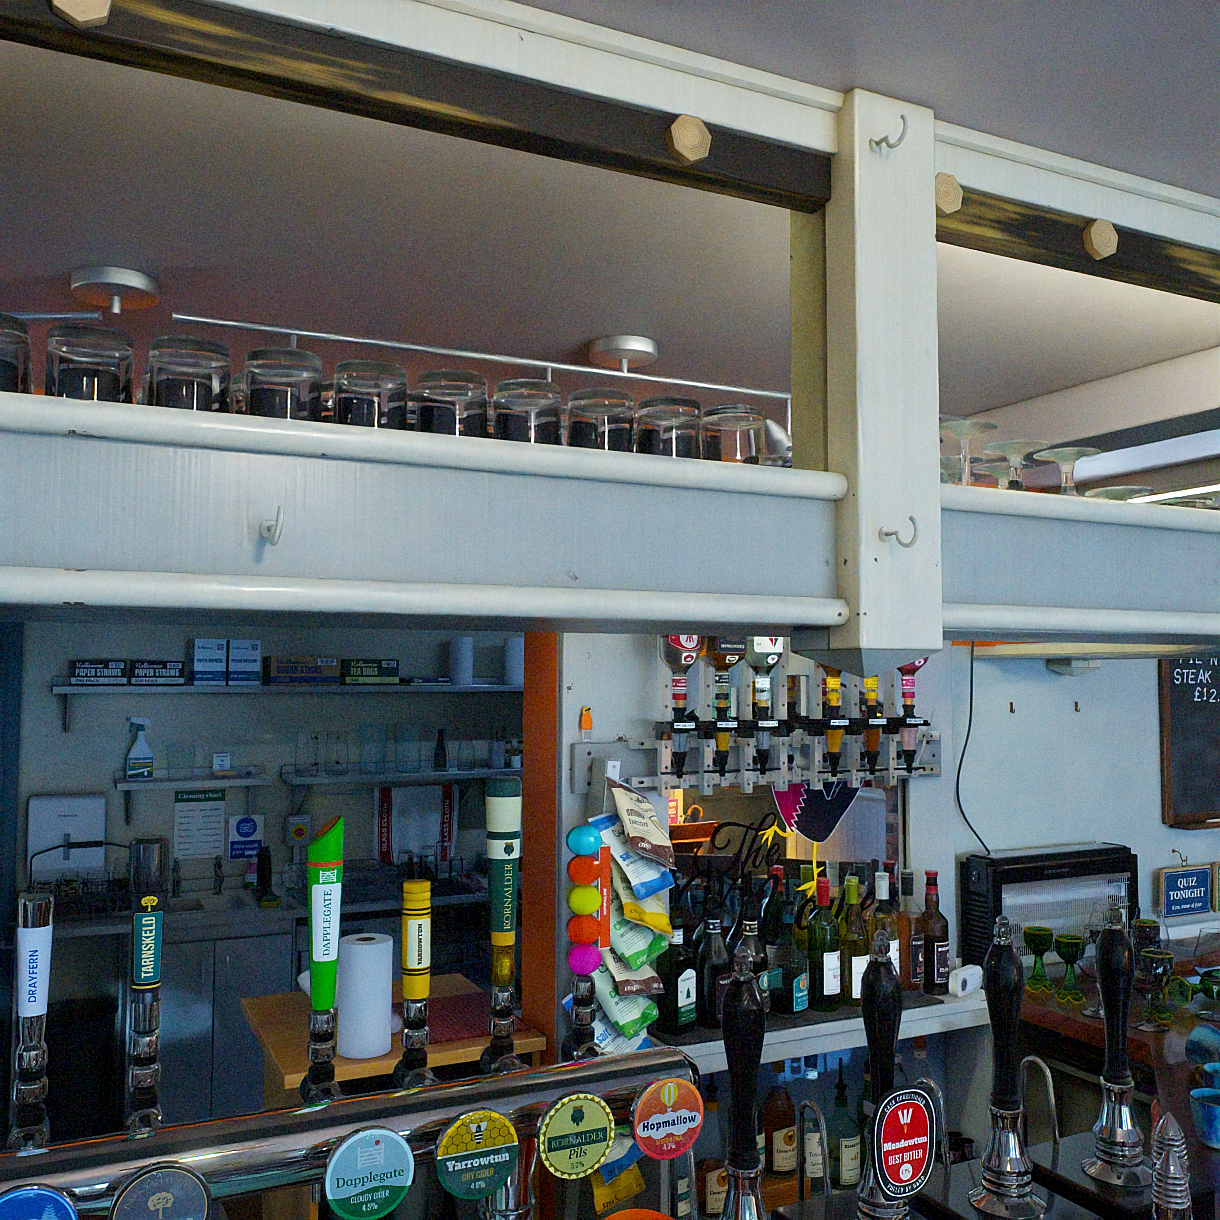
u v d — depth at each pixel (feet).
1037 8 2.963
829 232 3.446
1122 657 9.579
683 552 3.142
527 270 4.906
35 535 2.442
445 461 2.813
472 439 2.844
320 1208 8.735
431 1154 3.894
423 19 2.864
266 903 15.222
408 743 17.863
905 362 3.382
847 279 3.360
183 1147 3.570
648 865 7.773
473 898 16.150
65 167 3.908
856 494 3.294
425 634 18.078
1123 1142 5.426
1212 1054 7.339
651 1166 8.069
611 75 3.093
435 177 3.988
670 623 3.459
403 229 4.455
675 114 3.188
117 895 14.583
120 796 16.012
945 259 4.761
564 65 3.032
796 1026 8.395
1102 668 10.822
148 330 5.769
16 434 2.436
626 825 7.711
